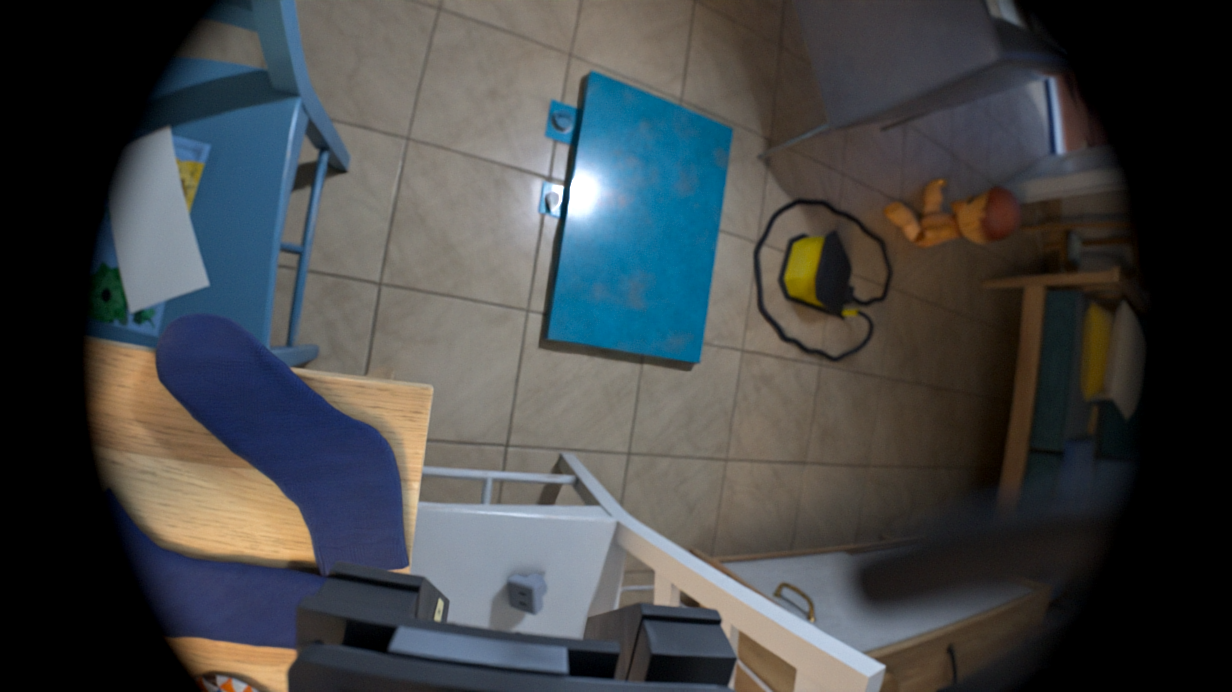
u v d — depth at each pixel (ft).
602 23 3.858
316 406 1.024
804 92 4.835
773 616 1.625
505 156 3.586
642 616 0.427
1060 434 5.205
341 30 3.037
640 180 3.930
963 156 6.174
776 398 4.826
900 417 5.714
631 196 3.902
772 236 4.712
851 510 5.410
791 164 4.784
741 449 4.666
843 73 3.372
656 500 4.283
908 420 5.790
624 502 4.148
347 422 1.057
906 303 5.666
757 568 3.954
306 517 1.024
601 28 3.857
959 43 2.587
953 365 6.186
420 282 3.378
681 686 0.334
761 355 4.719
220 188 1.658
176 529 0.918
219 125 1.637
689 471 4.419
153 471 0.897
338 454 1.048
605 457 4.052
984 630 3.263
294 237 3.015
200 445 0.943
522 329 3.704
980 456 6.652
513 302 3.666
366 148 3.174
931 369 5.956
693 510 4.459
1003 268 6.729
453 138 3.419
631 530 2.336
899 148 5.534
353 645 0.330
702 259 4.221
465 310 3.518
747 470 4.710
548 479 3.176
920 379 5.859
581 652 0.356
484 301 3.575
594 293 3.804
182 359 0.903
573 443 3.924
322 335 3.122
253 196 1.714
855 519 5.452
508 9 3.524
